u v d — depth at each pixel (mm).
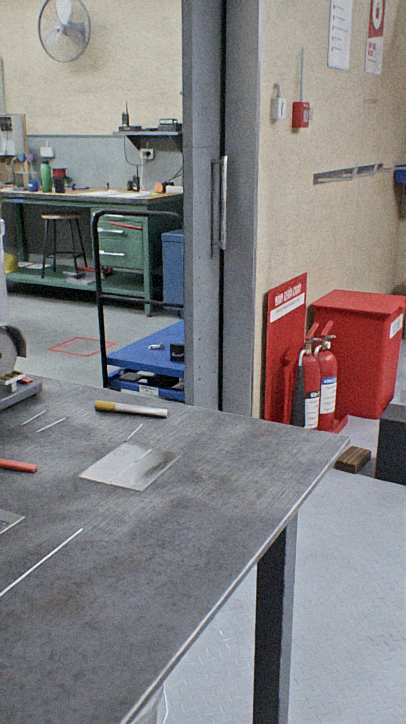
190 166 2501
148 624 692
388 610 2032
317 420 3063
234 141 2620
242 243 2720
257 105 2545
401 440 2700
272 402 3065
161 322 5079
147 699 610
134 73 5457
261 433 1129
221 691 1738
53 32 5451
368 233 4174
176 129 5190
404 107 4502
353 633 1939
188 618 701
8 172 6011
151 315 5241
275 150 2760
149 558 799
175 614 707
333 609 2036
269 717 1216
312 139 3107
